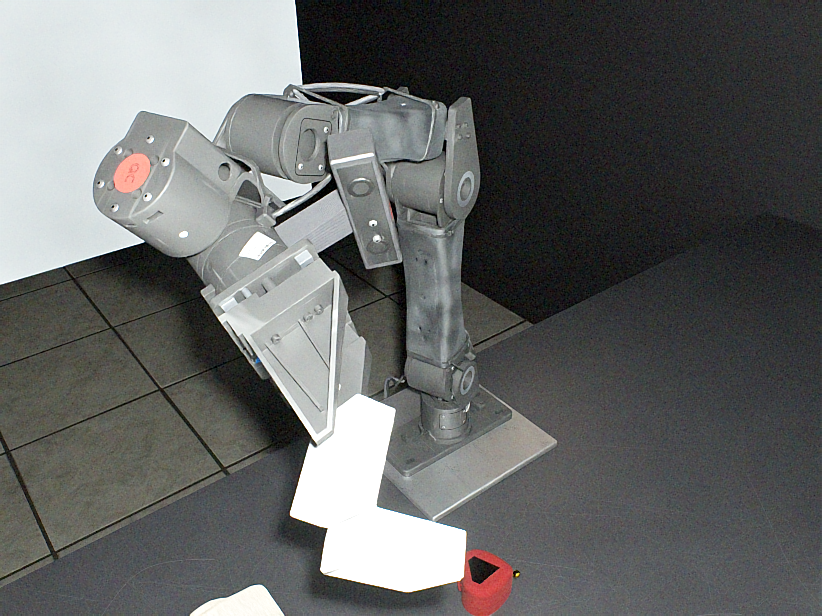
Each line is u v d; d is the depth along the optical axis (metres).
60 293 2.875
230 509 0.891
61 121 2.823
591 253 2.319
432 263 0.785
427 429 0.961
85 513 1.924
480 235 2.733
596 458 0.959
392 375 2.410
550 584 0.797
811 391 1.073
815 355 1.148
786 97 1.681
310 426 0.400
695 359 1.141
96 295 2.859
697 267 1.388
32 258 2.972
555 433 1.000
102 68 2.835
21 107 2.718
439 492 0.897
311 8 3.123
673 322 1.230
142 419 2.236
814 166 1.683
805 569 0.812
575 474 0.935
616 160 2.118
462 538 0.402
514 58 2.299
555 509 0.886
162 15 2.890
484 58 2.403
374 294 2.850
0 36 2.585
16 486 2.008
